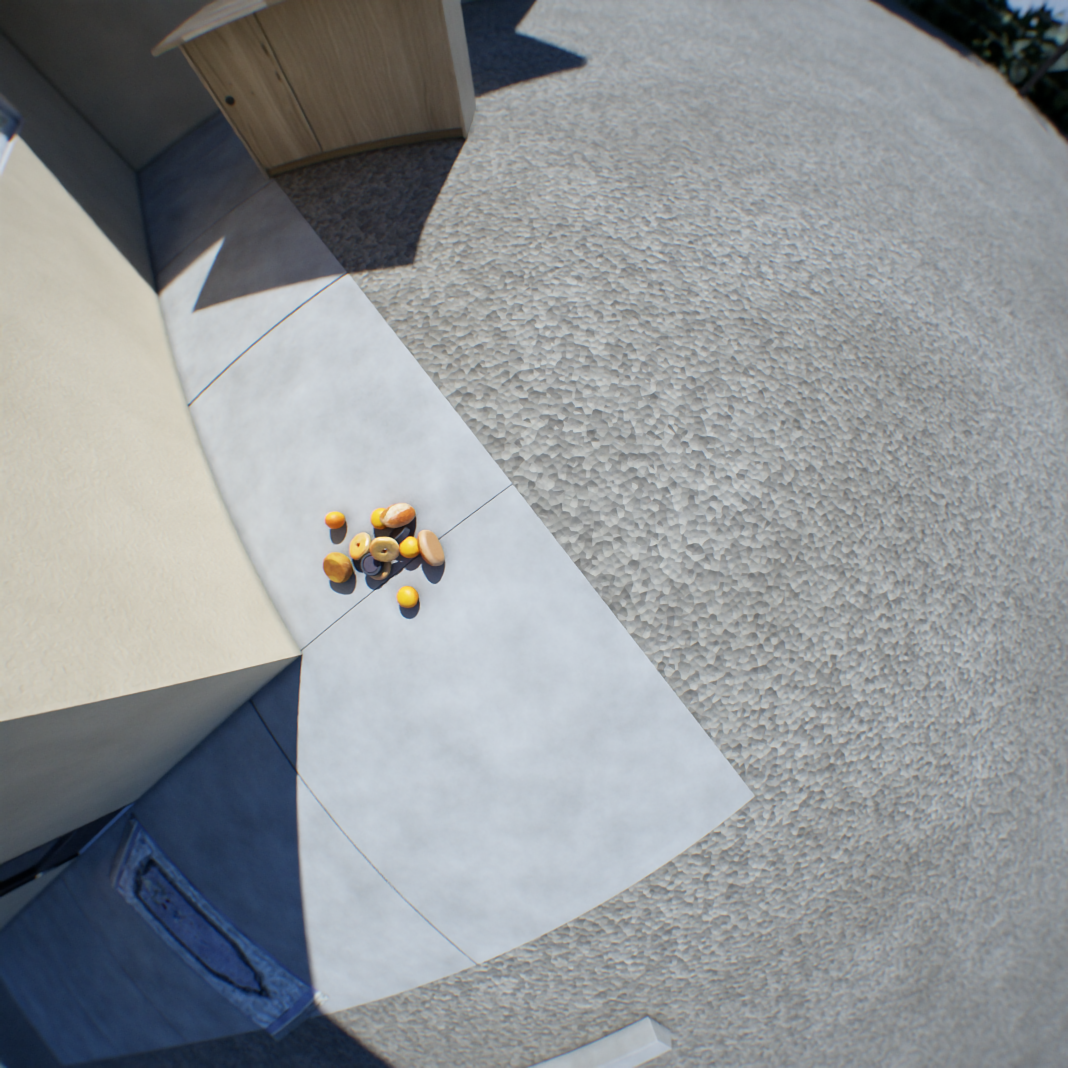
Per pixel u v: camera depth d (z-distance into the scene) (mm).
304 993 909
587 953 979
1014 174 1599
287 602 1119
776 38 1698
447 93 1131
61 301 633
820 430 1199
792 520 1160
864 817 1034
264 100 950
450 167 1352
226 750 1053
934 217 1397
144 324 1091
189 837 997
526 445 1183
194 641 720
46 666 348
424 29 818
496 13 1671
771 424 1198
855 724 1079
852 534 1156
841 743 1072
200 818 1012
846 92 1584
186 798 1020
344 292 1257
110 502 650
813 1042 869
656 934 989
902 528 1160
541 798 1056
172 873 965
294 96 975
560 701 1092
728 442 1189
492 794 1056
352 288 1259
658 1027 893
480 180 1336
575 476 1172
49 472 492
